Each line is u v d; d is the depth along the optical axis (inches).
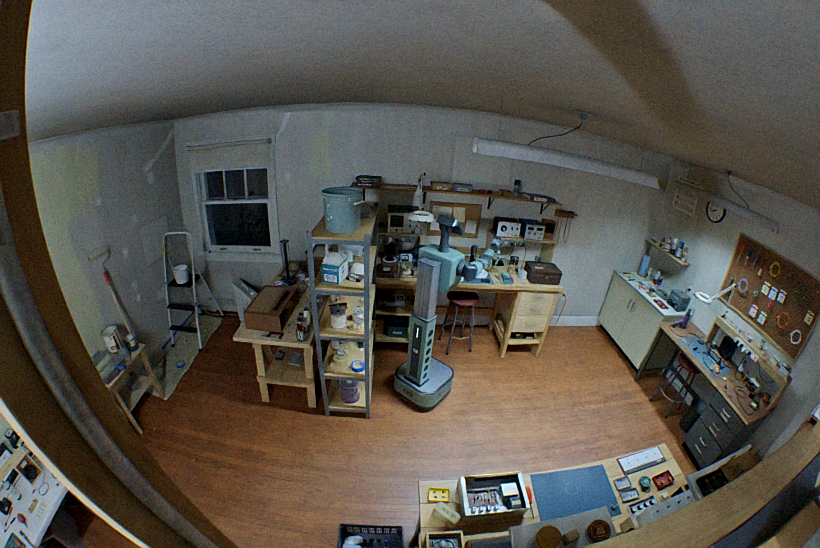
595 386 114.57
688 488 40.05
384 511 71.21
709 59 10.59
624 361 128.06
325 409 98.70
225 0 12.44
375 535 59.27
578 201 126.21
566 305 150.37
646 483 45.47
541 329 125.89
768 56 6.11
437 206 127.86
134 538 5.85
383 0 15.25
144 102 43.52
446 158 119.49
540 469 82.47
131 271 94.54
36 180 46.09
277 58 30.37
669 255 114.14
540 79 34.16
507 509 46.70
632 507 41.55
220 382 107.22
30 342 3.46
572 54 20.65
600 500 45.38
